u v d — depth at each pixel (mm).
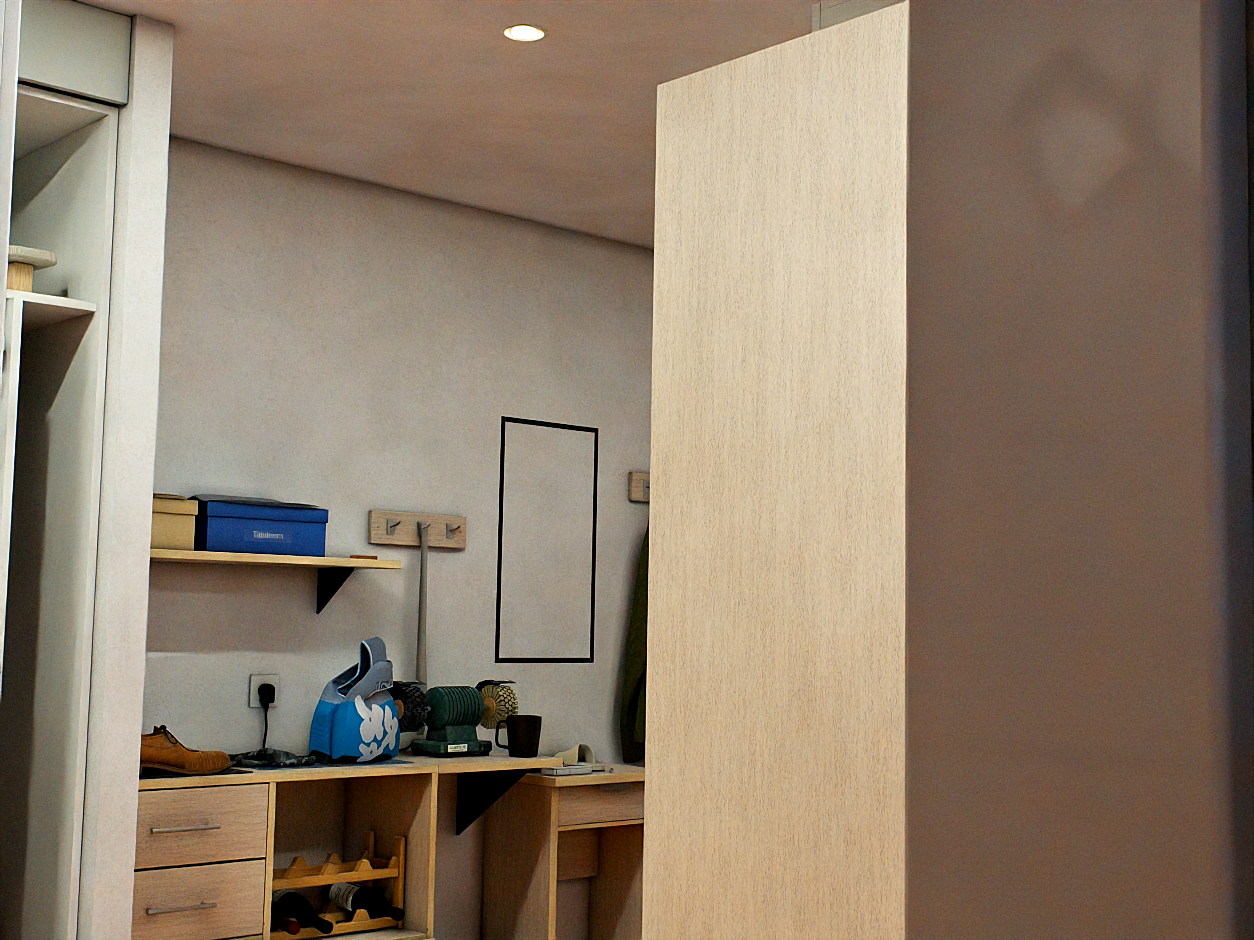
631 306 5126
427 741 4293
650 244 5133
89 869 3119
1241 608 285
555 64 3502
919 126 338
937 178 334
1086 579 301
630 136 4005
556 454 4881
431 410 4578
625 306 5108
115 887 3127
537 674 4783
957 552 323
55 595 3287
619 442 5058
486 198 4616
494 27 3292
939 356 330
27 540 3413
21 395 3497
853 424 2140
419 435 4545
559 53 3434
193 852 3584
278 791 4172
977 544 319
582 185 4460
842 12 2718
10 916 3322
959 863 317
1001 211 321
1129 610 294
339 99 3766
